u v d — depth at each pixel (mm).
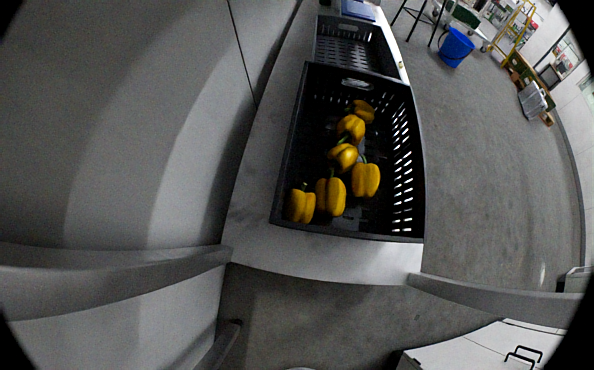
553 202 519
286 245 429
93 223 125
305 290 561
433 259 562
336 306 536
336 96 497
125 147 166
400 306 514
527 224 528
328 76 431
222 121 420
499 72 1043
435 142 727
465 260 539
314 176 482
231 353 474
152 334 197
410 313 498
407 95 393
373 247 418
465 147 717
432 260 561
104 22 79
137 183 196
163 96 212
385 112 504
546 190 571
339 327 507
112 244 152
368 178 388
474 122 773
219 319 525
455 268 535
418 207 306
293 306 543
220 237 522
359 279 394
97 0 56
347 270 403
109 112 131
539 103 583
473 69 976
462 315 448
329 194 381
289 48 660
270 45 632
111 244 150
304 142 498
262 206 461
